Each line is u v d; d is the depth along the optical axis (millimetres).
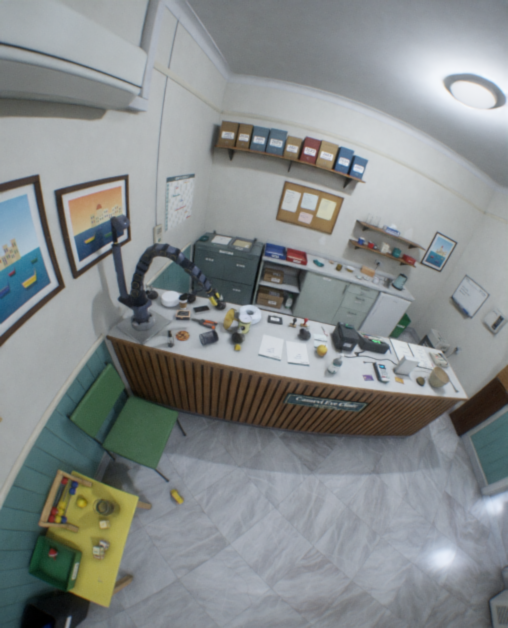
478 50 341
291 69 1308
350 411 1597
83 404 930
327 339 1672
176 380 1484
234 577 928
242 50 1063
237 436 1821
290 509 1396
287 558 1085
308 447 1859
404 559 1060
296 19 611
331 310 3105
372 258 3033
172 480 1391
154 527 1079
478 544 1045
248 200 2667
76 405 986
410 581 897
